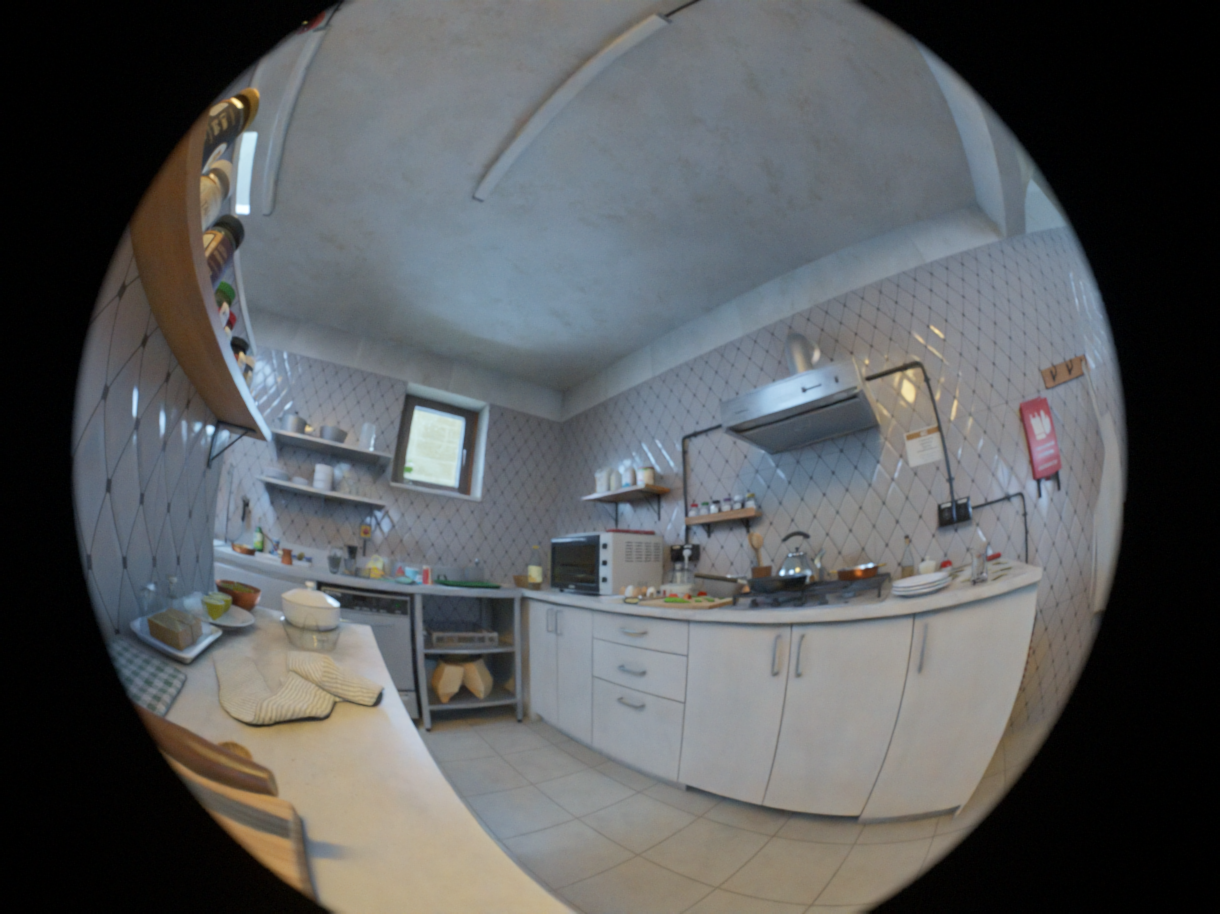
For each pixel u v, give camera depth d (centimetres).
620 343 258.4
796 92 60.7
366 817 9.3
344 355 211.6
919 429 107.7
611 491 223.6
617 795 101.8
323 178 88.8
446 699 160.0
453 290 194.3
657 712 118.4
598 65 62.9
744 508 164.7
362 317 204.4
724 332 204.4
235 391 33.6
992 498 73.5
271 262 125.2
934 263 95.0
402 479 246.0
